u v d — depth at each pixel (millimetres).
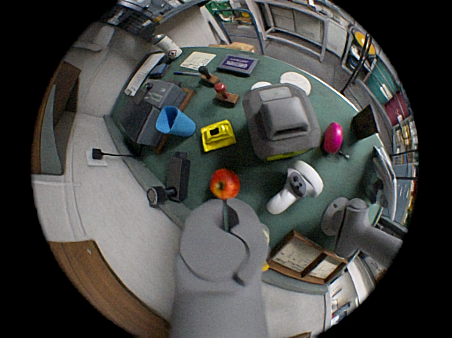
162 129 305
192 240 86
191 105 377
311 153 270
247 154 320
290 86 166
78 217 90
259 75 314
